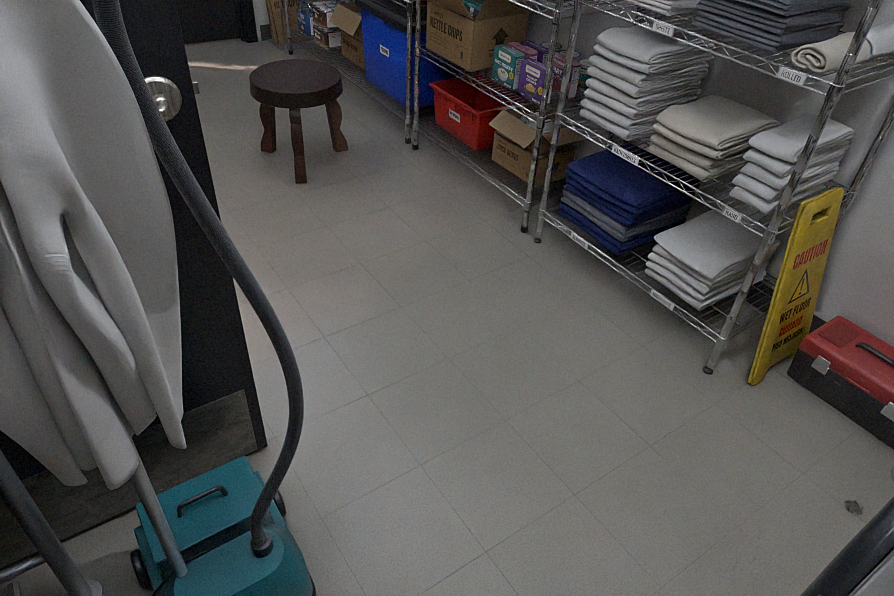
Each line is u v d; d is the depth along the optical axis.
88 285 0.715
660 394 2.029
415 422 1.894
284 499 1.675
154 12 1.027
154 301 0.831
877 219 1.944
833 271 2.112
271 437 1.827
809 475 1.815
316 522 1.629
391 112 3.590
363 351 2.113
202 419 1.585
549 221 2.541
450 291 2.379
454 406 1.949
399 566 1.550
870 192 1.935
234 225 2.646
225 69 3.964
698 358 2.165
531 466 1.793
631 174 2.341
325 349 2.111
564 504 1.704
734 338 2.253
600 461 1.818
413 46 3.057
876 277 2.003
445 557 1.573
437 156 3.207
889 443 1.896
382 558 1.563
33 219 0.610
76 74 0.619
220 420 1.623
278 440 1.820
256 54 4.192
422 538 1.609
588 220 2.410
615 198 2.253
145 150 0.676
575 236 2.431
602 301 2.377
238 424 1.669
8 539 1.446
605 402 1.991
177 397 0.945
